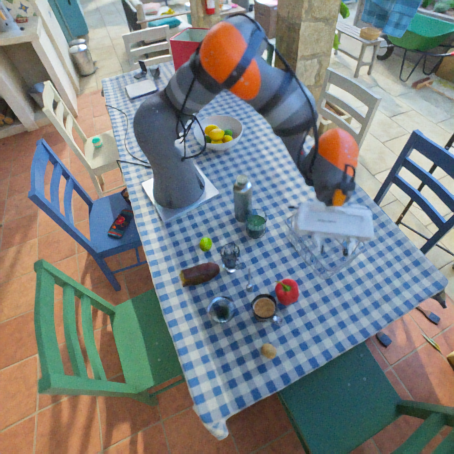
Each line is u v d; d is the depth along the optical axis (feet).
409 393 4.423
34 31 8.060
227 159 4.599
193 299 3.160
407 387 4.475
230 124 4.874
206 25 10.923
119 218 5.117
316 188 2.379
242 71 2.007
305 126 2.247
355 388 3.298
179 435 4.214
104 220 5.162
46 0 11.257
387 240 3.518
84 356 5.014
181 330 2.930
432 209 3.982
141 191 4.236
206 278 3.192
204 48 2.007
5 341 5.216
